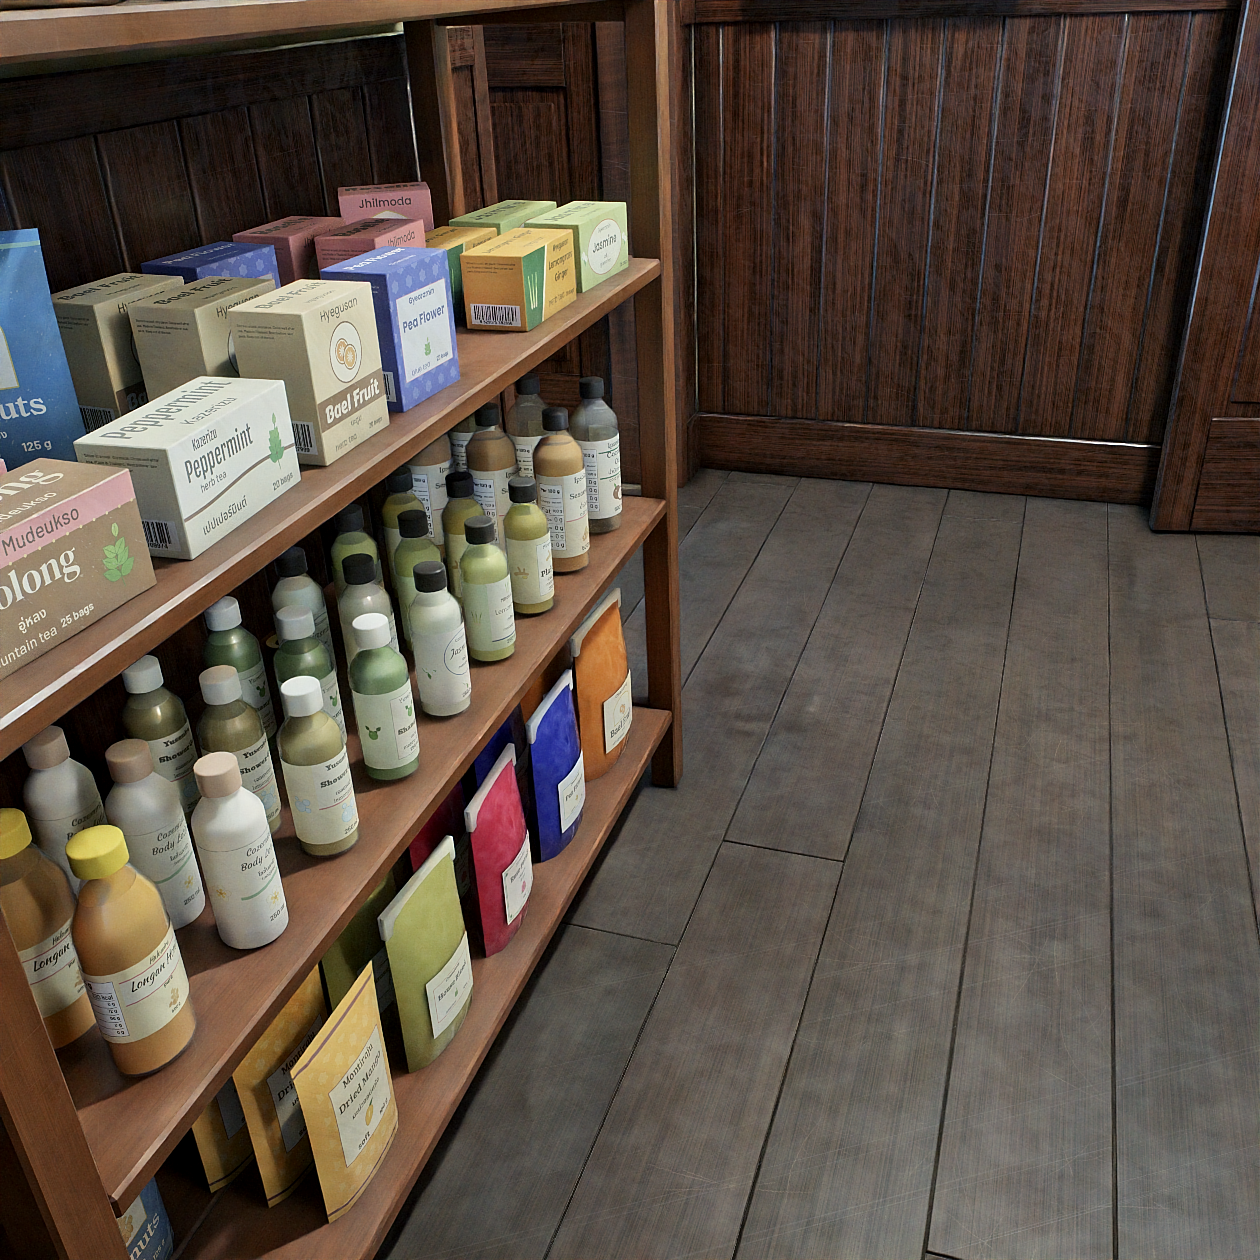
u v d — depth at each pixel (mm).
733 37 2541
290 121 1293
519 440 1491
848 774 1862
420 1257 1186
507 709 1188
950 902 1603
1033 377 2670
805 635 2251
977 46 2409
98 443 725
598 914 1607
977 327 2658
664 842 1734
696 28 2555
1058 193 2485
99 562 675
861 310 2719
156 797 868
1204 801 1773
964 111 2470
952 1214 1207
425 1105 1172
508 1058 1399
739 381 2886
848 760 1895
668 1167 1265
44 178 992
